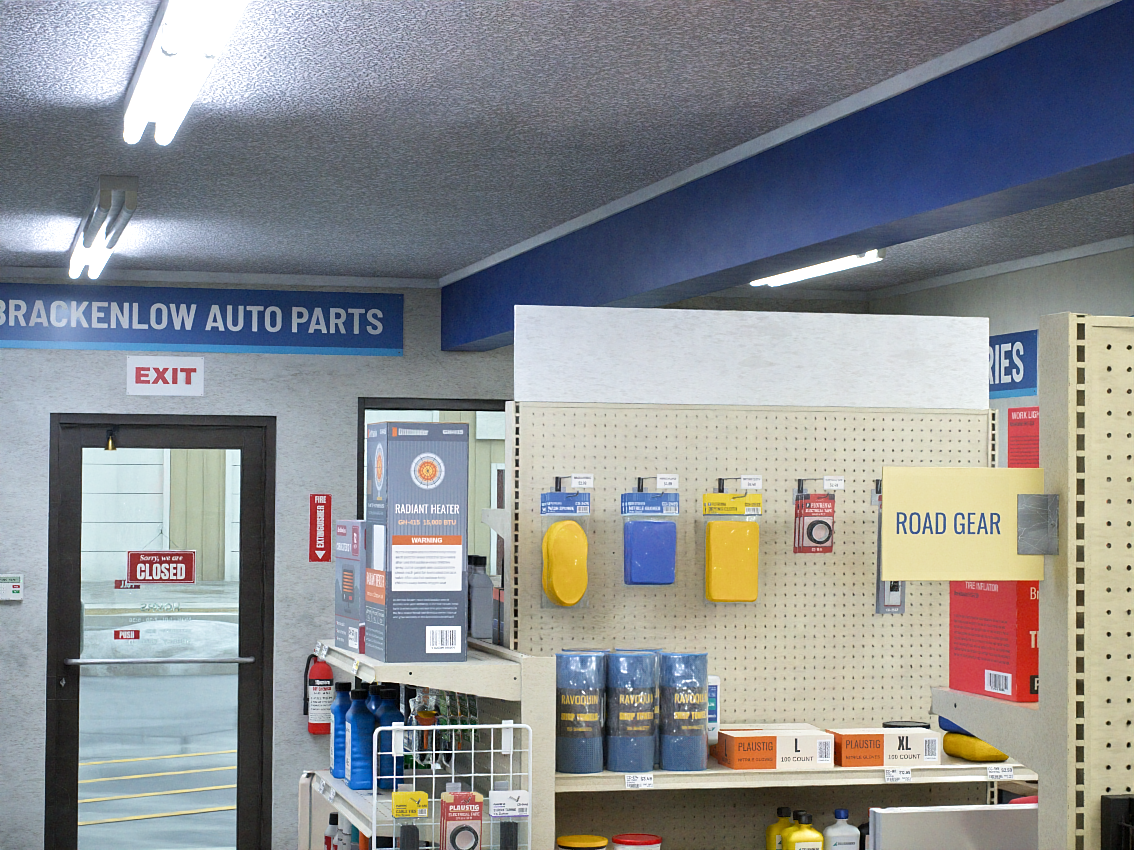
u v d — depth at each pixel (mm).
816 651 5731
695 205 6726
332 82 5365
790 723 5661
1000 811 3271
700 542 5665
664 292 7225
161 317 10134
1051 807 2701
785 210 5970
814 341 5773
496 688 5094
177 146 6402
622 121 5904
